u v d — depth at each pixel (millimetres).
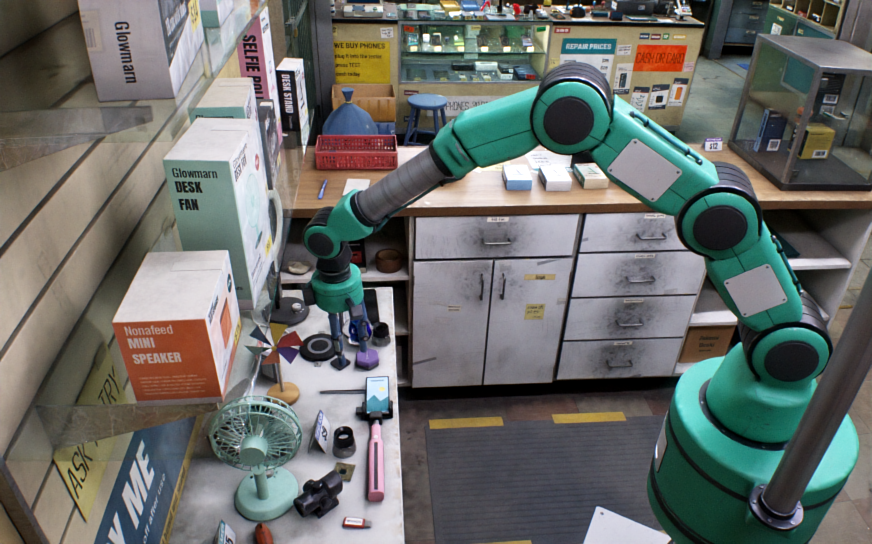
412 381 2514
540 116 916
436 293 2285
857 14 2335
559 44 4656
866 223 2335
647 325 2461
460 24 4515
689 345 2649
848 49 2260
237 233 756
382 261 2255
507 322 2391
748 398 1065
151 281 669
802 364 1004
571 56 4712
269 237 901
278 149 1184
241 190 755
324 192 2146
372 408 1367
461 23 4512
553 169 2266
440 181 1062
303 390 1431
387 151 2453
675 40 4716
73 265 782
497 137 962
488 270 2250
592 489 2255
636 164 926
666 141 925
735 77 6801
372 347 1562
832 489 1030
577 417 2544
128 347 627
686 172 916
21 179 661
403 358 2668
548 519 2146
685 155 924
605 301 2376
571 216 2157
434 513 2153
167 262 700
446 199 2131
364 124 3276
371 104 4306
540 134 932
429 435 2439
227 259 722
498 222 2143
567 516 2158
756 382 1064
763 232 935
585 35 4637
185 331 624
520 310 2364
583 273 2295
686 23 4651
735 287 984
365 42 4523
